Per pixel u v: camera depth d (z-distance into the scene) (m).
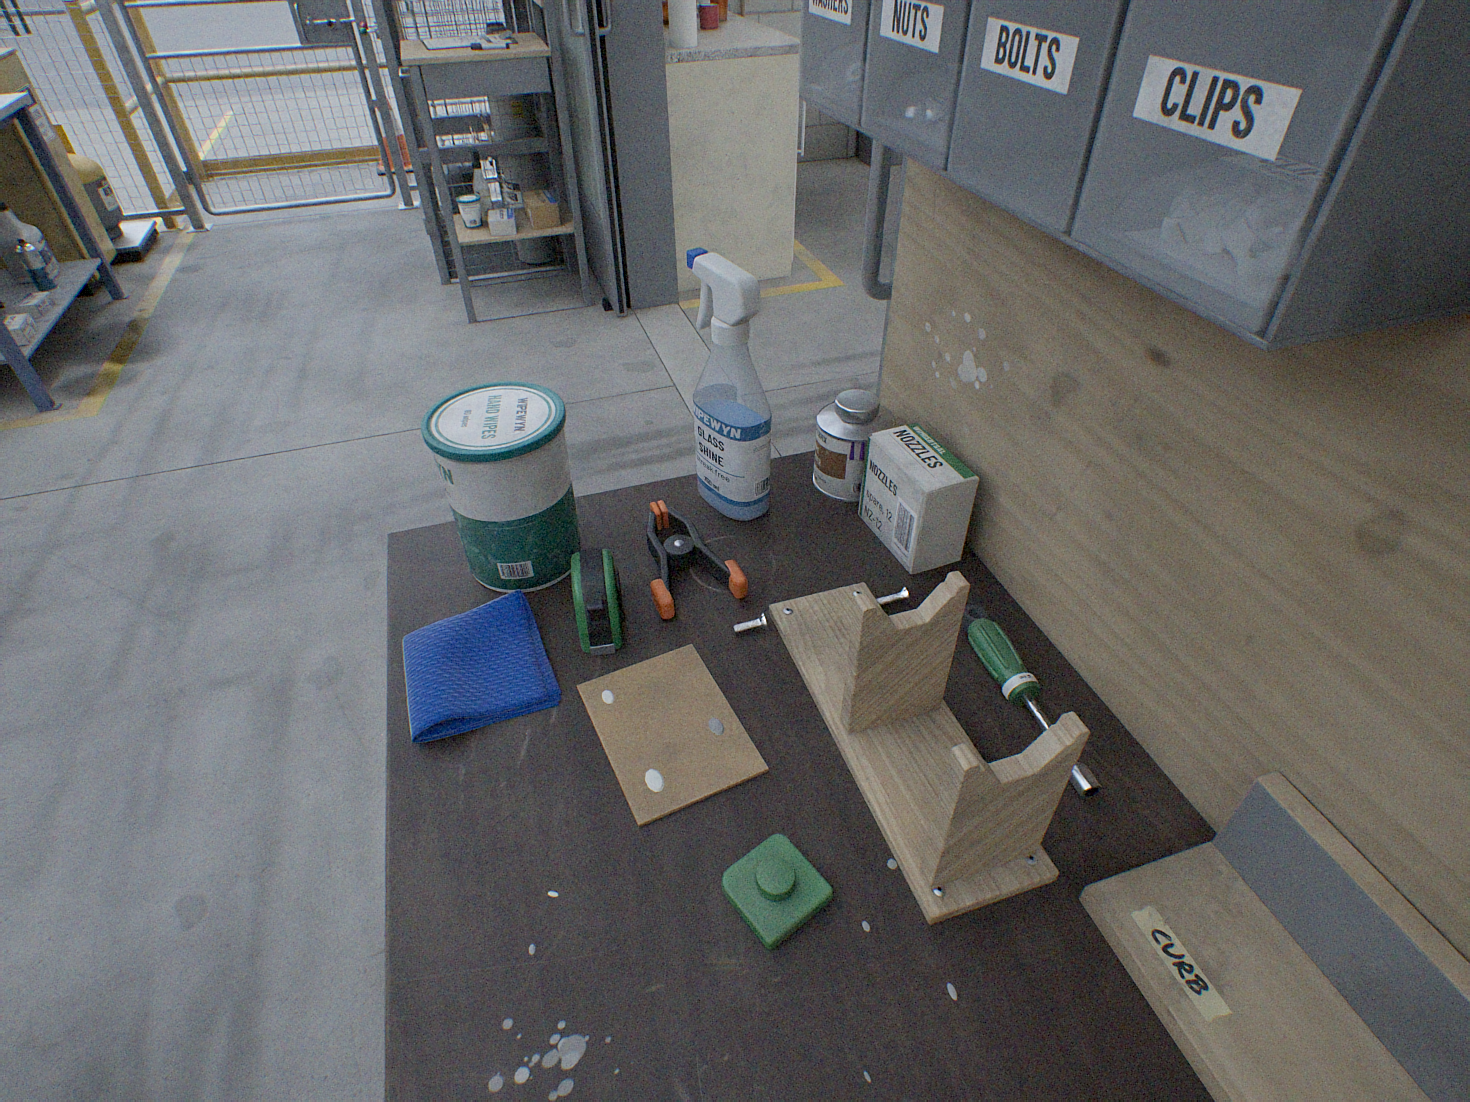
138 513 2.337
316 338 3.211
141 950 1.381
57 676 1.861
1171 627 0.588
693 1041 0.489
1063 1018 0.496
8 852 1.525
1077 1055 0.481
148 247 3.978
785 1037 0.490
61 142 3.746
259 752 1.691
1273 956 0.505
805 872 0.558
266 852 1.517
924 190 0.779
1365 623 0.447
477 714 0.671
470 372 2.972
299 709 1.777
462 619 0.745
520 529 0.745
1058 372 0.648
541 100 3.291
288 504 2.361
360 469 2.495
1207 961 0.504
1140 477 0.586
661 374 2.939
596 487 2.404
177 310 3.440
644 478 2.436
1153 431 0.565
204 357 3.097
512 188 3.476
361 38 3.943
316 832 1.547
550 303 3.440
